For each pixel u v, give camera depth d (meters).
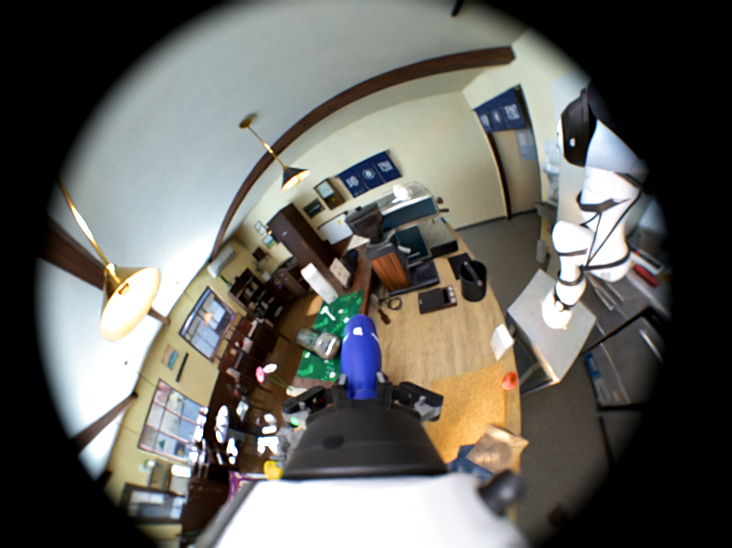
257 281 3.441
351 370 0.199
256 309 3.402
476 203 1.693
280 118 0.503
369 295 0.774
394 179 1.844
